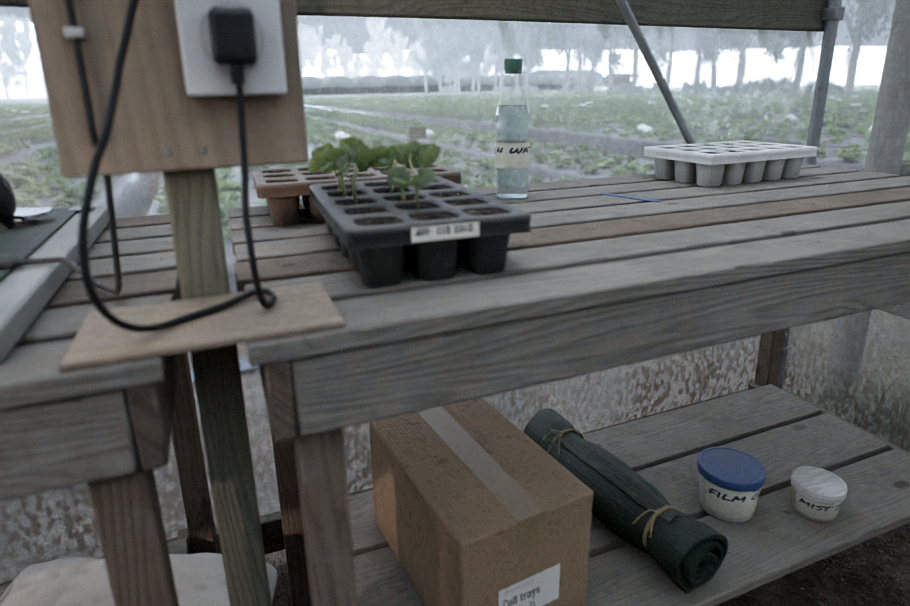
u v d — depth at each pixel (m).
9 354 0.479
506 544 0.827
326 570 0.606
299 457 0.563
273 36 0.513
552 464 0.953
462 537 0.800
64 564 0.940
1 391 0.429
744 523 1.128
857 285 0.781
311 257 0.746
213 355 0.609
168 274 0.686
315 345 0.512
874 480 1.243
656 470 1.291
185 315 0.522
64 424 0.454
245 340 0.493
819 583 1.321
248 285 0.642
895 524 1.130
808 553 1.052
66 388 0.445
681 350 0.687
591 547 1.078
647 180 1.317
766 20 1.509
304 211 1.048
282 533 1.362
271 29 0.511
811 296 0.751
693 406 1.546
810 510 1.126
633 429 1.448
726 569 1.021
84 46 0.485
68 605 0.857
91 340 0.488
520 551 0.844
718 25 1.456
